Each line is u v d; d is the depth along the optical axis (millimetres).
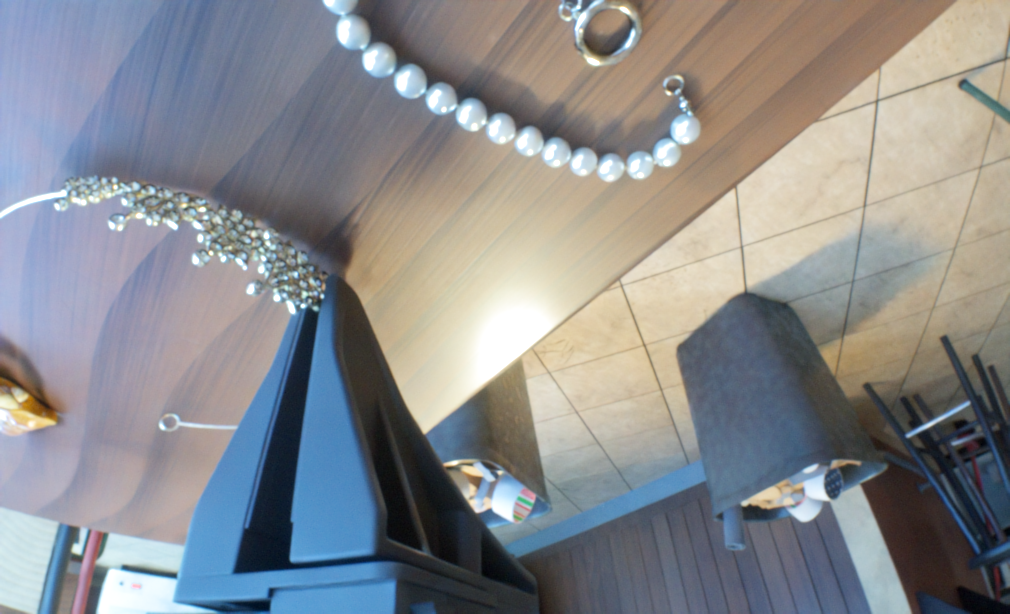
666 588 2198
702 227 1198
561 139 124
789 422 1142
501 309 176
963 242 1305
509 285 167
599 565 2524
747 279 1356
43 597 490
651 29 108
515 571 163
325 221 141
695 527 2195
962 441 1856
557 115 122
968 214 1222
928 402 2105
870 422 2193
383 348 189
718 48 112
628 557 2409
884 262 1345
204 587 104
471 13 103
